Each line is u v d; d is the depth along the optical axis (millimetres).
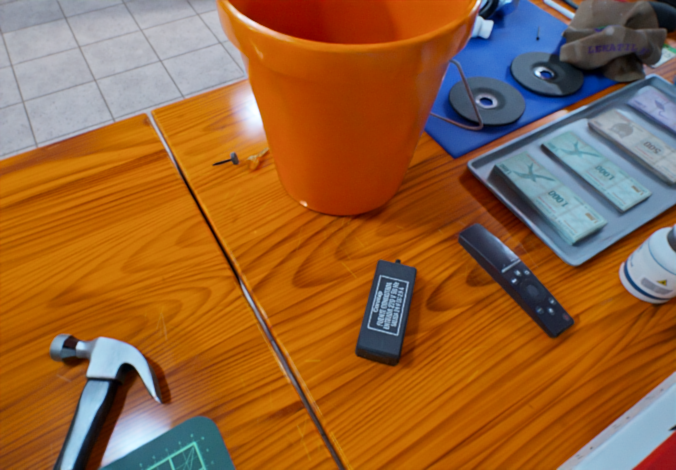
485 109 730
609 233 594
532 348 502
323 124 448
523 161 652
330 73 378
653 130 714
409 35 566
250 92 759
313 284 546
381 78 384
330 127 450
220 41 2198
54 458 432
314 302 532
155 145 682
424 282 550
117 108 1898
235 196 625
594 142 696
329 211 595
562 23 896
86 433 423
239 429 449
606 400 470
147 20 2298
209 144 685
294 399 467
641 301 538
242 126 709
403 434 448
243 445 441
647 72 807
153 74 2037
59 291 536
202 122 713
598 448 352
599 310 530
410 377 481
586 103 754
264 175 649
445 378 481
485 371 486
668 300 534
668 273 489
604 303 536
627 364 493
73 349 471
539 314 509
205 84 2000
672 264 482
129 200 619
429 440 445
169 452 434
